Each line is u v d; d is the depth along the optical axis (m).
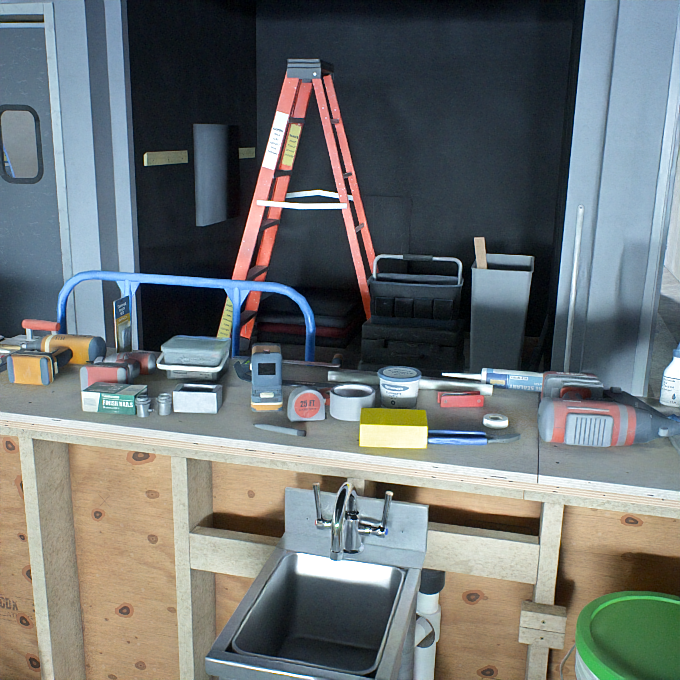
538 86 5.167
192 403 1.778
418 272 5.674
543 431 1.630
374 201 5.596
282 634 1.576
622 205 3.335
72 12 3.642
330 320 5.013
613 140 3.279
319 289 5.595
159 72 4.196
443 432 1.668
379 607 1.554
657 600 1.461
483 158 5.366
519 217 5.407
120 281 2.769
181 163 4.543
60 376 2.022
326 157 5.624
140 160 4.074
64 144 3.820
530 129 5.246
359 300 5.344
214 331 5.230
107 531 2.000
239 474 1.864
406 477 1.608
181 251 4.639
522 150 5.292
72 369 2.082
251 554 1.746
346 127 5.536
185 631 1.845
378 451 1.591
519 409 1.850
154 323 4.378
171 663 2.058
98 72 3.778
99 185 3.869
